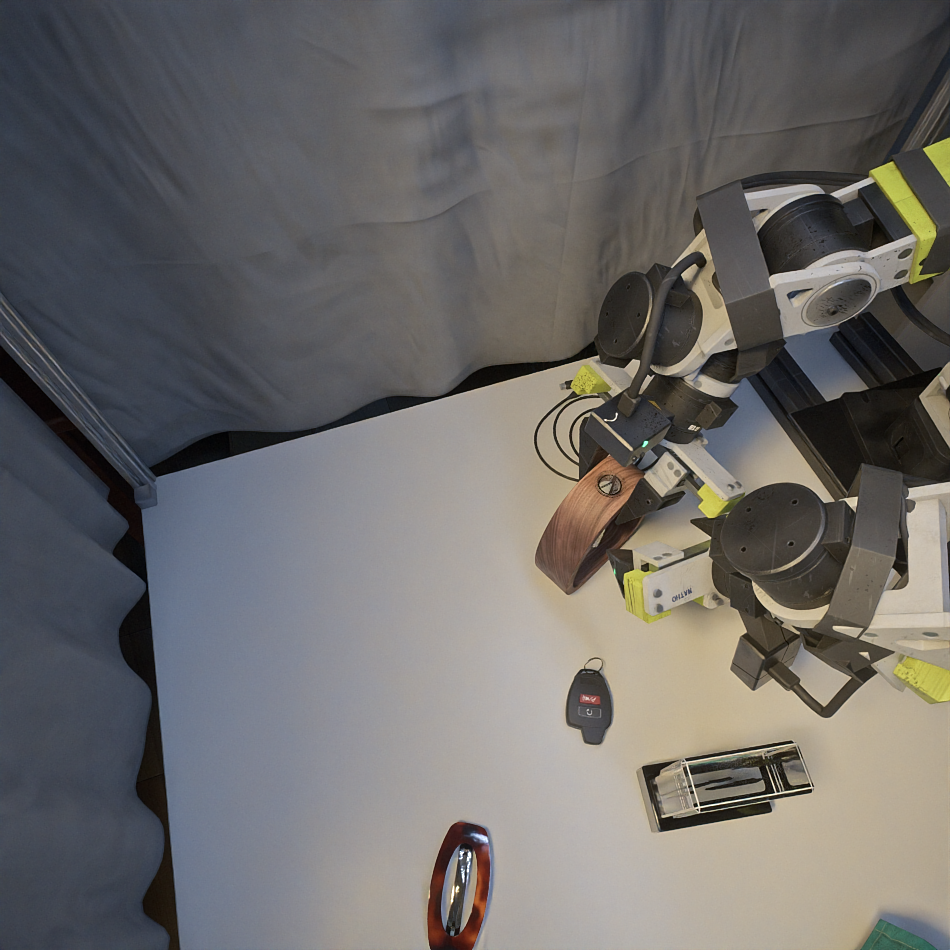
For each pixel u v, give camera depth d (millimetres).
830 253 379
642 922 522
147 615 1416
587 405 789
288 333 644
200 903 531
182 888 537
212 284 575
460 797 570
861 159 712
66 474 605
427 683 620
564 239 664
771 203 414
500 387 804
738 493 485
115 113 443
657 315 400
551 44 501
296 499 725
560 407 787
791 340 840
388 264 622
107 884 476
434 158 540
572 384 560
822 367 816
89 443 909
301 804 568
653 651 634
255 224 538
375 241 599
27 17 392
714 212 407
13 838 378
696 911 526
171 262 554
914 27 590
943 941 514
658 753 587
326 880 539
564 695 614
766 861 543
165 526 709
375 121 502
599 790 572
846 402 719
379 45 456
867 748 587
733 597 421
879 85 632
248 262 563
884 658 354
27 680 447
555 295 729
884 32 587
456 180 574
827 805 564
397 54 463
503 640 641
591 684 604
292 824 560
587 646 637
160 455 745
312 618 654
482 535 700
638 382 426
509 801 568
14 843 378
